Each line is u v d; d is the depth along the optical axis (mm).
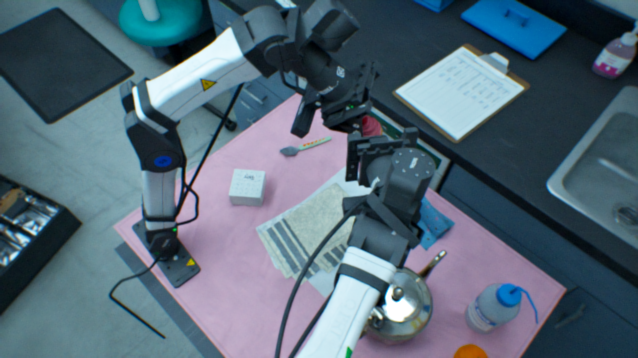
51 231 1808
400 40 1276
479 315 834
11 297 1750
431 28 1306
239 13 1385
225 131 2252
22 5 2804
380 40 1276
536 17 1299
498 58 1206
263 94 1692
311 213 1016
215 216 1039
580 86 1179
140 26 1724
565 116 1121
